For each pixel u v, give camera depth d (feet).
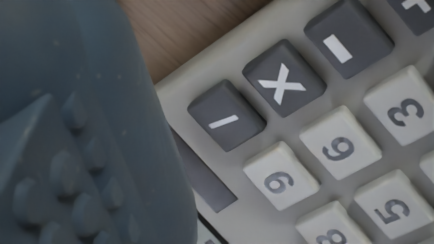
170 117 1.020
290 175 0.986
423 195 0.954
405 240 0.997
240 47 0.935
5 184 0.174
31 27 0.186
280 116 0.948
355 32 0.859
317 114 0.946
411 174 0.944
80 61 0.197
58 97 0.193
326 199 1.006
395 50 0.870
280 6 0.896
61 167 0.191
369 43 0.860
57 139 0.194
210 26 1.008
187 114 1.011
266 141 0.991
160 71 1.075
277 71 0.916
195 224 0.255
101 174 0.211
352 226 0.999
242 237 1.074
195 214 0.255
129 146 0.218
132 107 0.215
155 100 0.230
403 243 1.000
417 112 0.881
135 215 0.226
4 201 0.174
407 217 0.959
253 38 0.923
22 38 0.185
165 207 0.237
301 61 0.908
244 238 1.074
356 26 0.855
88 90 0.201
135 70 0.216
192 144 1.030
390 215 0.966
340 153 0.943
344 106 0.927
